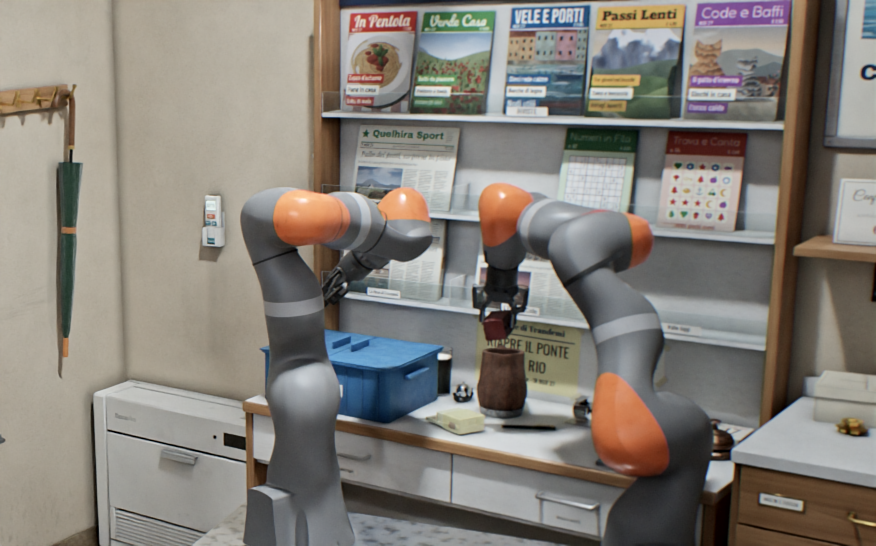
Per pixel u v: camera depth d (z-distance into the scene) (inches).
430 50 152.03
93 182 185.85
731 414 139.41
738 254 135.76
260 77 170.21
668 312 141.55
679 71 135.94
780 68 128.62
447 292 158.06
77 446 190.83
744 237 131.33
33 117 175.92
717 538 125.89
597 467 131.52
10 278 176.84
